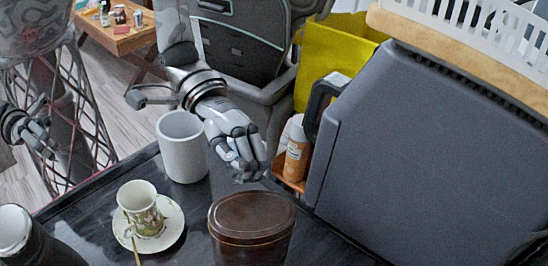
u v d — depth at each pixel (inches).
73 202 17.74
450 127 10.24
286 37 33.40
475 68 8.34
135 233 16.77
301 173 41.10
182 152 18.03
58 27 21.37
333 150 14.93
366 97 12.10
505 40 7.55
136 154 21.63
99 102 81.75
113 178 19.75
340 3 83.06
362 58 32.43
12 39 18.06
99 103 81.42
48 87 28.75
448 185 11.29
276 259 15.64
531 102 7.47
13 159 60.06
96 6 88.98
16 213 6.69
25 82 21.92
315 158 15.78
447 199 11.58
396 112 11.51
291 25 36.78
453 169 10.85
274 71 38.17
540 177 8.35
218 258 15.31
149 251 15.77
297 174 40.91
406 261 14.80
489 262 11.20
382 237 15.18
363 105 12.37
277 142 40.63
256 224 13.64
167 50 16.73
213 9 32.43
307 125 19.94
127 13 84.33
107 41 74.82
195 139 17.88
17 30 17.72
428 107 10.51
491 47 8.01
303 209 19.44
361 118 12.74
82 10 87.56
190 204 19.10
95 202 18.17
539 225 8.95
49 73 28.04
